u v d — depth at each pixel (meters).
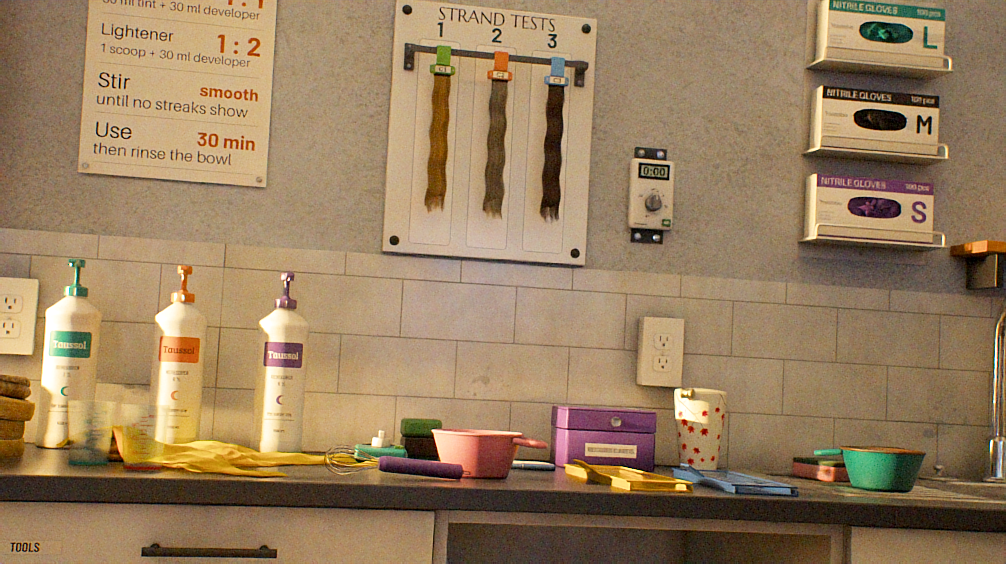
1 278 2.211
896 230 2.504
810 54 2.570
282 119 2.362
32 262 2.257
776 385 2.512
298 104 2.370
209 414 2.300
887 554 1.882
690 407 2.320
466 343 2.398
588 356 2.442
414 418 2.291
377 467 1.833
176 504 1.692
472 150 2.411
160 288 2.296
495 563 2.373
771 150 2.547
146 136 2.309
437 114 2.352
